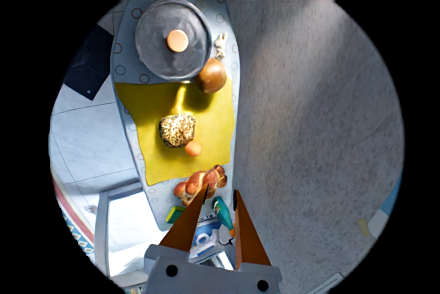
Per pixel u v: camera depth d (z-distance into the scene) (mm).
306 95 346
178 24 283
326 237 363
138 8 294
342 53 254
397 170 207
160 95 412
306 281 448
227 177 639
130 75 356
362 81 237
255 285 74
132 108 390
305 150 380
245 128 604
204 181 564
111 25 822
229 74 476
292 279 515
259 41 436
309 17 287
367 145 252
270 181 533
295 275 496
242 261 104
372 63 212
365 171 262
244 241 123
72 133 991
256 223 683
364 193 268
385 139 222
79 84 878
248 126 583
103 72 925
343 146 294
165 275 69
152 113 424
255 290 71
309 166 379
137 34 256
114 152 1213
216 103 501
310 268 426
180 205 644
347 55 247
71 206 1199
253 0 410
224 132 572
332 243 348
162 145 482
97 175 1222
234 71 479
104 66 911
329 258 359
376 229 245
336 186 322
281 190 491
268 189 553
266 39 410
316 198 376
